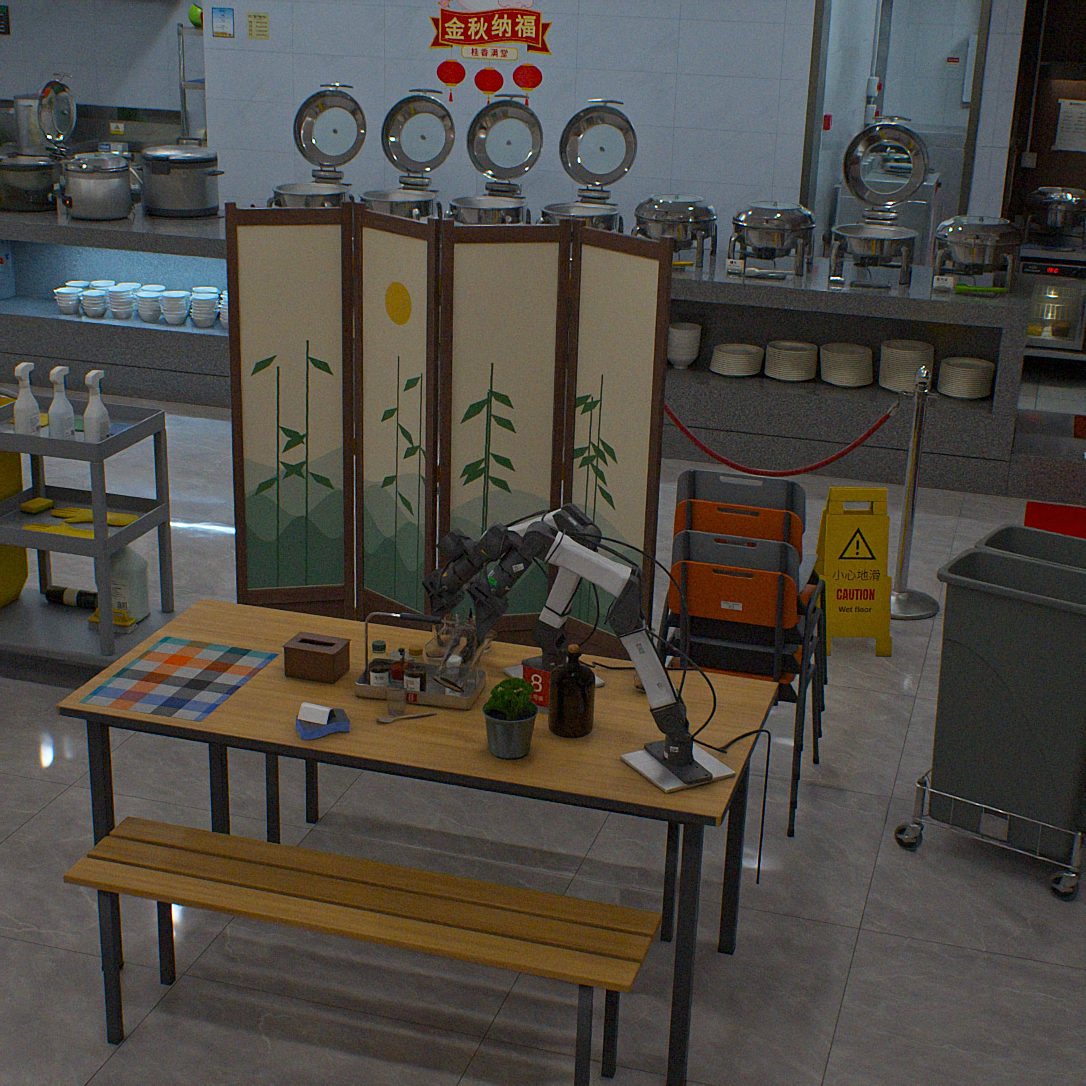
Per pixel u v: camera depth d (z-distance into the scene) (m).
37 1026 4.182
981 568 4.982
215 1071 4.040
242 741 3.994
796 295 8.345
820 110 10.047
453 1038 4.186
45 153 12.720
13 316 9.659
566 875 4.919
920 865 5.031
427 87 10.480
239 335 5.546
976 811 4.952
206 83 10.887
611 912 3.912
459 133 10.513
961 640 4.824
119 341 9.513
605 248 5.217
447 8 10.290
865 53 12.627
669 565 7.339
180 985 4.359
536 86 10.283
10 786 5.321
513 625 5.713
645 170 10.254
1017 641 4.725
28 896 4.731
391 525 5.714
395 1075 4.045
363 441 5.728
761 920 4.726
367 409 5.675
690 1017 3.977
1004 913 4.796
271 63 10.720
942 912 4.792
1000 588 4.696
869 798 5.412
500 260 5.295
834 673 6.318
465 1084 4.021
